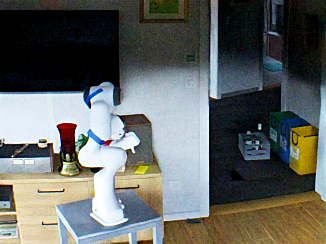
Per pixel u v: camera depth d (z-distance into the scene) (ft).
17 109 9.844
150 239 10.166
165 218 11.083
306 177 13.986
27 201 8.563
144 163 9.849
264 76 28.221
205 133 11.273
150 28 10.741
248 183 13.536
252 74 24.473
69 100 10.228
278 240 10.331
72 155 9.014
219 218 11.362
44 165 8.812
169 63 10.934
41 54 9.780
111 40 10.269
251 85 24.473
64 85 9.981
